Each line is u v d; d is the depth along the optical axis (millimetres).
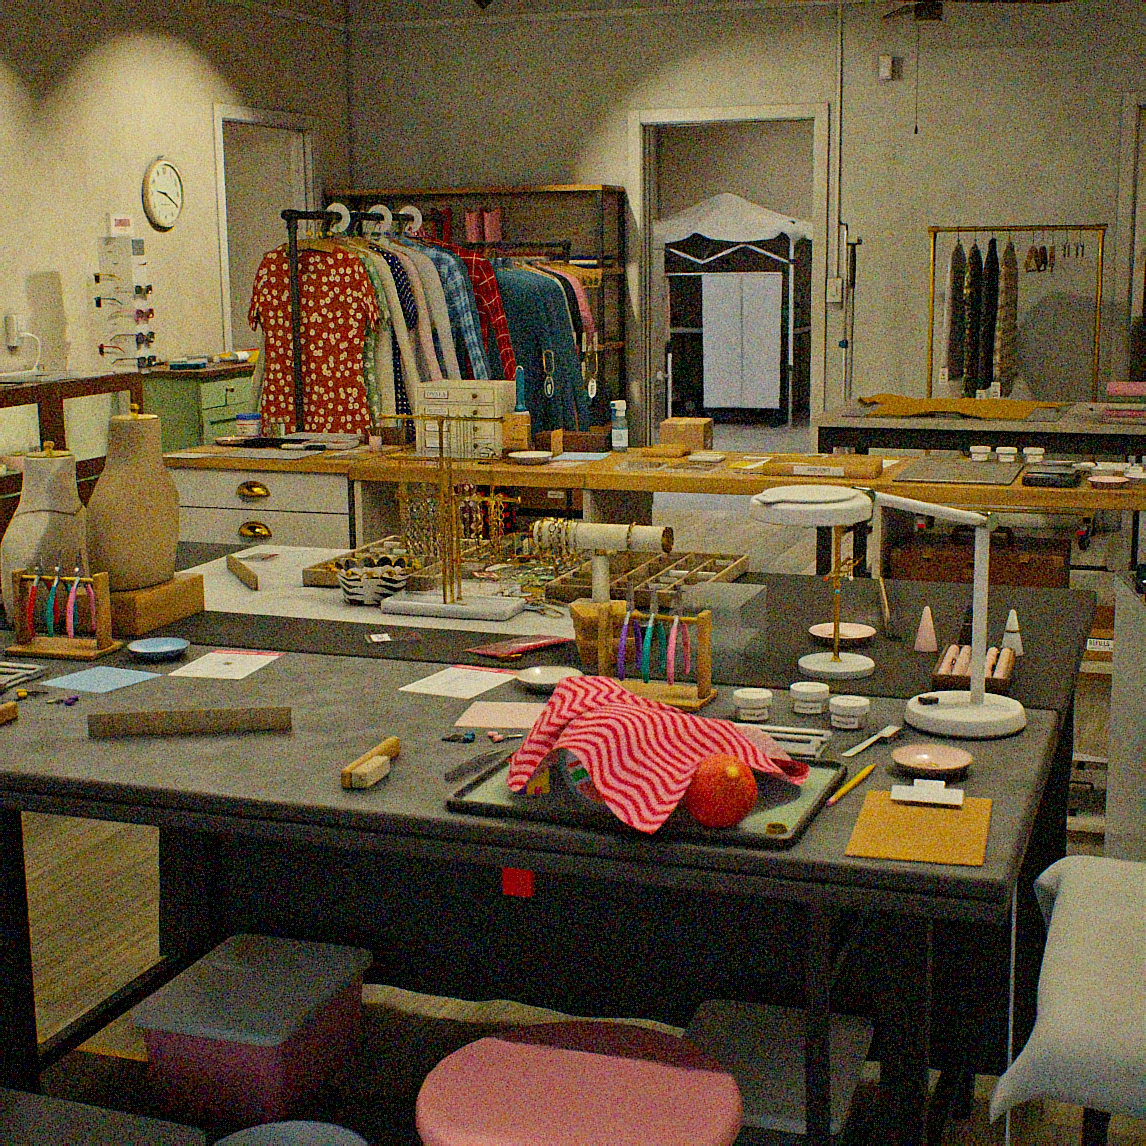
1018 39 8482
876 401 6183
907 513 4440
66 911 3890
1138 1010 1665
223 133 10019
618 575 2827
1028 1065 1646
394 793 1807
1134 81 8339
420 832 1736
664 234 13885
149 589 2590
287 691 2224
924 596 2773
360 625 2608
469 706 2142
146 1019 2924
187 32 8160
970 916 1560
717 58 8990
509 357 6083
